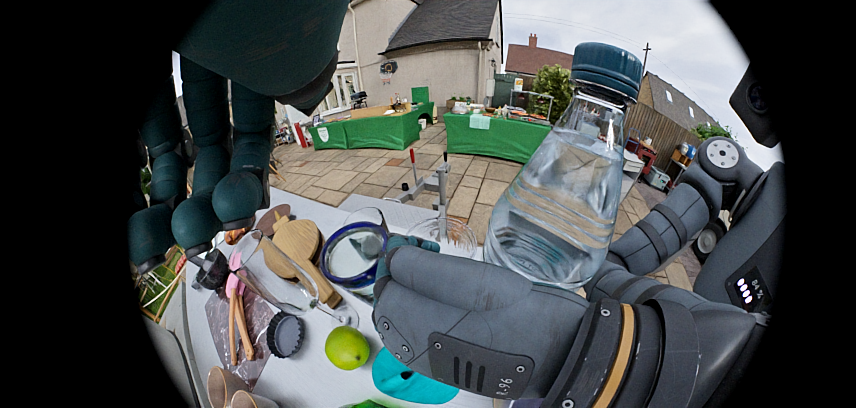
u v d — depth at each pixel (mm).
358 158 3195
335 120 3646
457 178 2459
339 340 157
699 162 84
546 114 2985
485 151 2884
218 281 179
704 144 72
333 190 2329
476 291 57
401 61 4079
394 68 4259
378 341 213
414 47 3602
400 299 67
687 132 1578
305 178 2734
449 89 4478
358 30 3291
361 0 2378
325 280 249
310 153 3957
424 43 3355
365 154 3329
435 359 53
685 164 1926
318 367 159
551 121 3062
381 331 71
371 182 2437
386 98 5120
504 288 56
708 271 67
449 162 2854
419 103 3870
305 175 2841
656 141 2251
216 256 192
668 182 2368
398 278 71
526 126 2375
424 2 3642
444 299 61
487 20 2988
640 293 71
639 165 1317
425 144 3559
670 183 2296
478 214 1898
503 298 54
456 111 2658
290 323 200
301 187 2475
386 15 2905
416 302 64
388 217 843
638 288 78
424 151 3250
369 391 151
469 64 3799
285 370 133
